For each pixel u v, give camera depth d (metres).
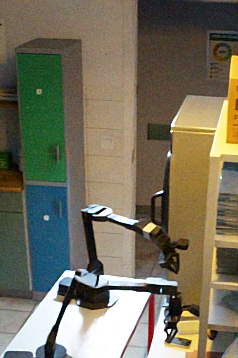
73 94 4.213
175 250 2.910
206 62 5.567
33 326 2.836
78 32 4.248
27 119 4.129
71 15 4.198
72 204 4.475
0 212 4.458
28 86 4.020
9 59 4.399
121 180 4.732
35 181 4.339
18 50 3.917
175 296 2.360
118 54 4.286
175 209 2.812
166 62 5.625
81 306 2.990
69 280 3.096
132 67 4.316
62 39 4.247
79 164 4.552
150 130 5.930
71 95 4.169
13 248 4.585
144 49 5.595
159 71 5.672
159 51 5.586
